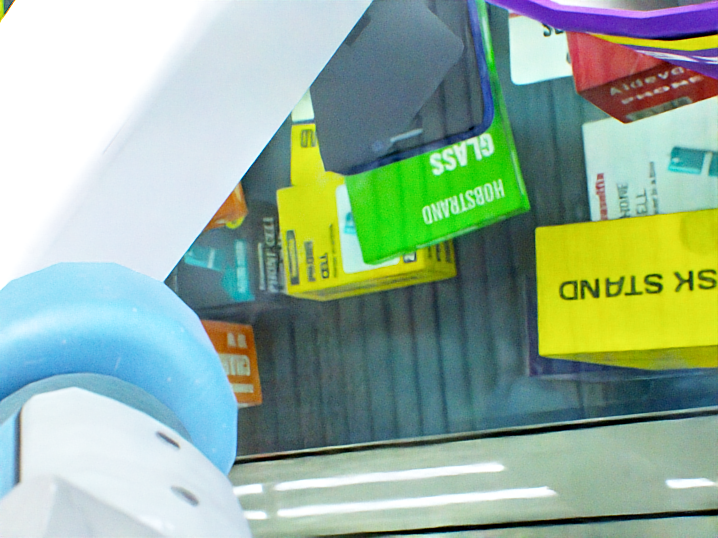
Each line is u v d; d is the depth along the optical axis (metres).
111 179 0.214
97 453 0.086
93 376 0.107
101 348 0.111
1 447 0.093
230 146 0.229
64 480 0.074
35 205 0.214
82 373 0.110
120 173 0.214
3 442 0.094
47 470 0.083
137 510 0.080
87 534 0.069
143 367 0.112
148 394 0.109
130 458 0.088
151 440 0.095
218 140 0.226
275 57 0.220
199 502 0.088
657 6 0.188
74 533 0.069
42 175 0.214
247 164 0.236
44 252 0.216
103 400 0.099
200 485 0.093
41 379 0.110
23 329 0.110
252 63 0.217
